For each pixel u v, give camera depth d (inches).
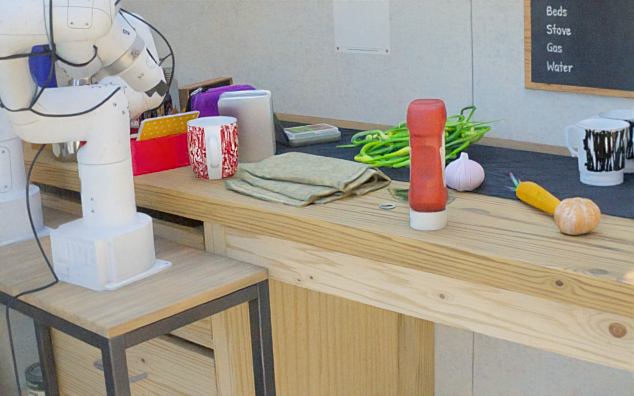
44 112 52.88
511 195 55.56
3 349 96.48
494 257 45.55
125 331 49.24
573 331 45.02
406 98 77.04
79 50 53.68
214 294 53.55
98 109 53.32
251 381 64.14
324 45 81.58
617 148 56.04
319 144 71.86
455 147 62.33
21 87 50.68
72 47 53.32
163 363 67.94
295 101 85.27
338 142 72.27
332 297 72.22
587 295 42.53
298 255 56.46
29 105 52.03
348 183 56.43
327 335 72.40
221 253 60.80
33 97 52.07
